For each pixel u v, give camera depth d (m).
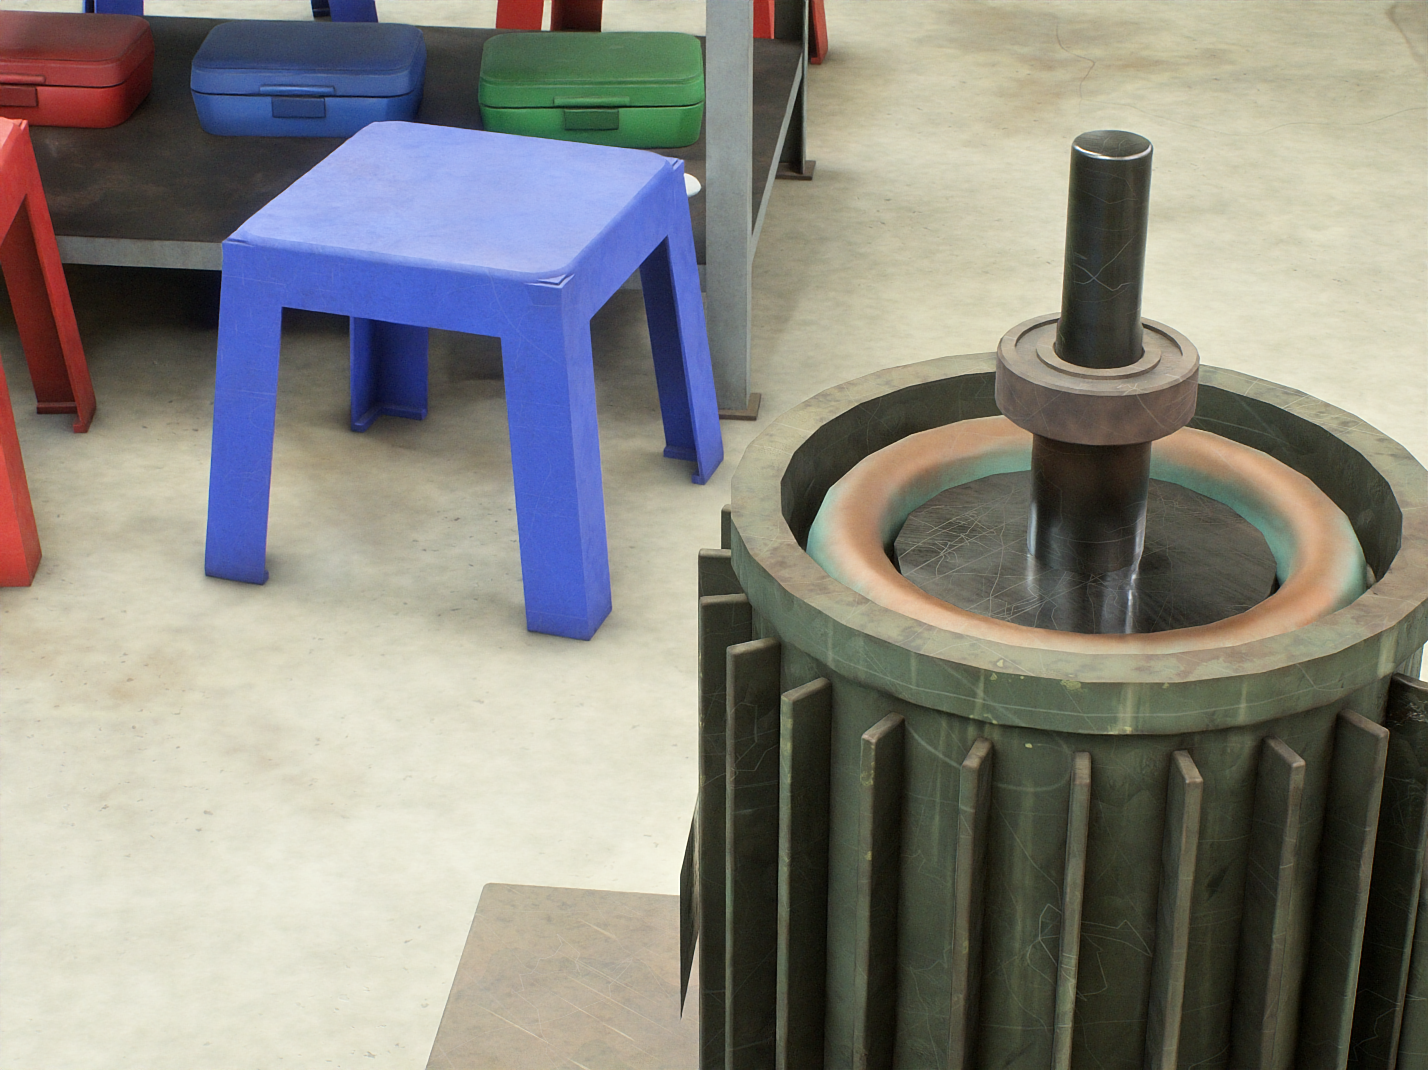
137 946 1.861
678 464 2.460
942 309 2.744
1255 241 2.891
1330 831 0.667
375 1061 1.759
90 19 2.820
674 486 2.425
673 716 2.106
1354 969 0.677
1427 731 0.667
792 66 2.927
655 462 2.463
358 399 2.504
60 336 2.459
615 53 2.733
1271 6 3.545
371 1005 1.807
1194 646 0.654
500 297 2.117
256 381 2.210
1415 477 0.712
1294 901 0.673
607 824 1.984
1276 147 3.121
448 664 2.170
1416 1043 0.711
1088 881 0.656
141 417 2.539
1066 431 0.670
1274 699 0.636
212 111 2.734
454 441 2.498
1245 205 2.975
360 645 2.195
